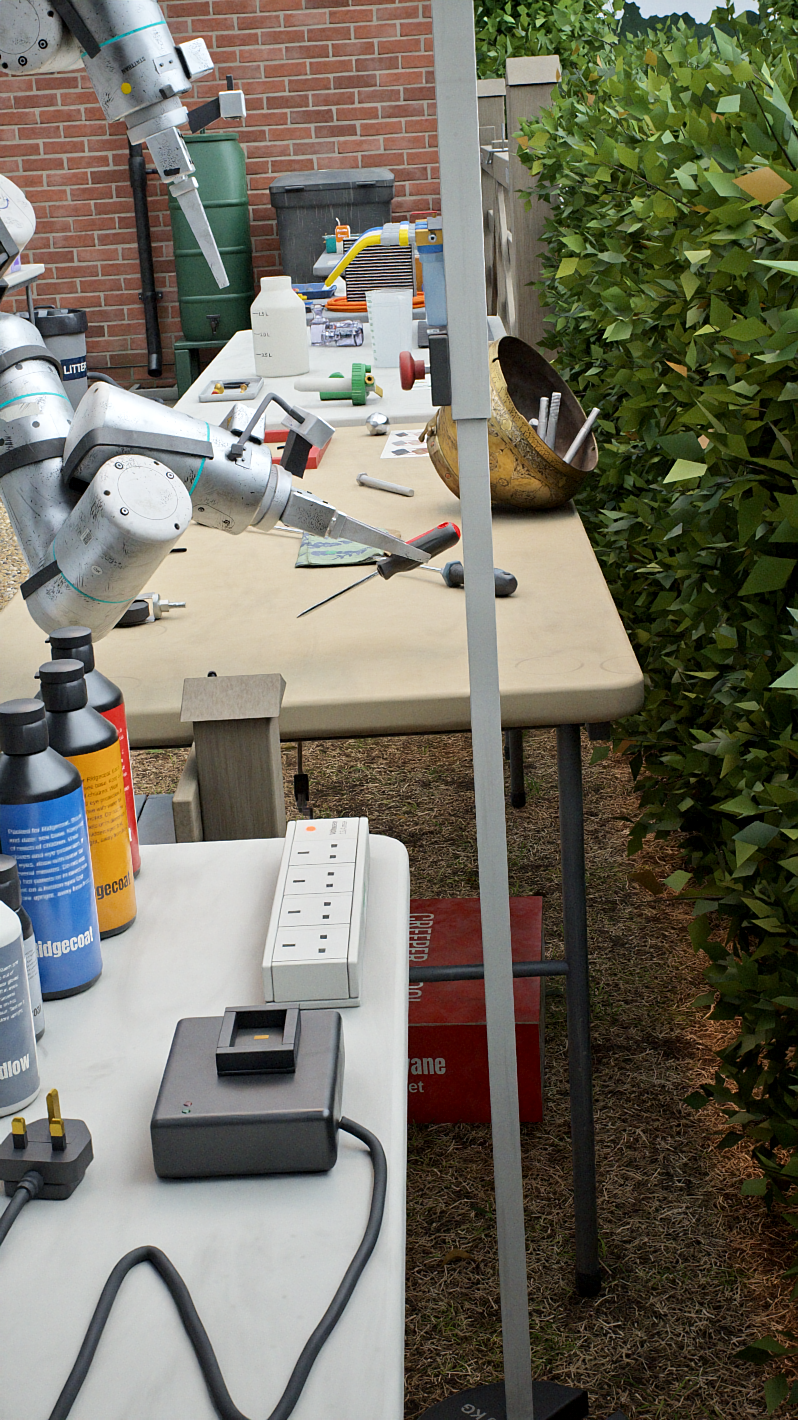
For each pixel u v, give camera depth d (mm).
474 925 2866
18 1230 1027
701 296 2424
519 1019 2562
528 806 3783
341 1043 1144
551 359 5541
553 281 4600
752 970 2110
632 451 3296
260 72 9588
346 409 3873
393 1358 903
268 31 9533
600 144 2386
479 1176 2478
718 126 2163
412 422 3773
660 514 3005
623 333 2927
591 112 3838
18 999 1135
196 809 1764
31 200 9779
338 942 1278
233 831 1794
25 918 1217
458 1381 2084
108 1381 898
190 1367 905
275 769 1798
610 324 3198
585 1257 2197
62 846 1269
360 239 5068
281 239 9107
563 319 4330
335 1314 927
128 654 2148
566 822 2047
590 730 1992
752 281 1938
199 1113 1053
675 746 3307
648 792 3080
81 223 9807
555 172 4081
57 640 1439
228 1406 864
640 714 3571
